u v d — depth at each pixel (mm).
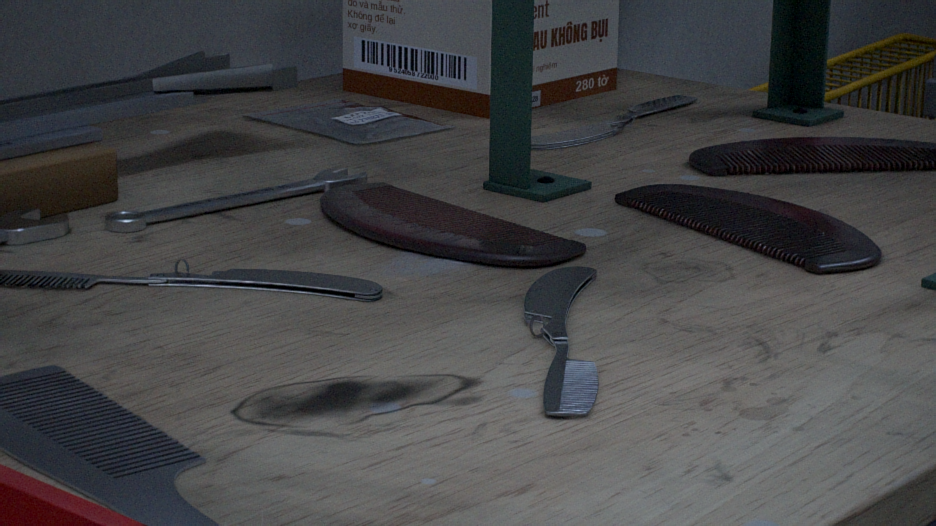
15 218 890
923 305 809
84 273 834
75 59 1123
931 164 1033
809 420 680
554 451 649
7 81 1091
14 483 500
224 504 603
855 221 934
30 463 628
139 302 796
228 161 1031
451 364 730
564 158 1048
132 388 700
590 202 961
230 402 688
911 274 851
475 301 805
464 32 1140
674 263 862
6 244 874
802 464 641
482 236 876
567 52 1184
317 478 624
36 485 499
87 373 715
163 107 993
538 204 955
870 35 1794
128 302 796
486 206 950
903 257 876
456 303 802
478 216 912
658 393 704
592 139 1086
